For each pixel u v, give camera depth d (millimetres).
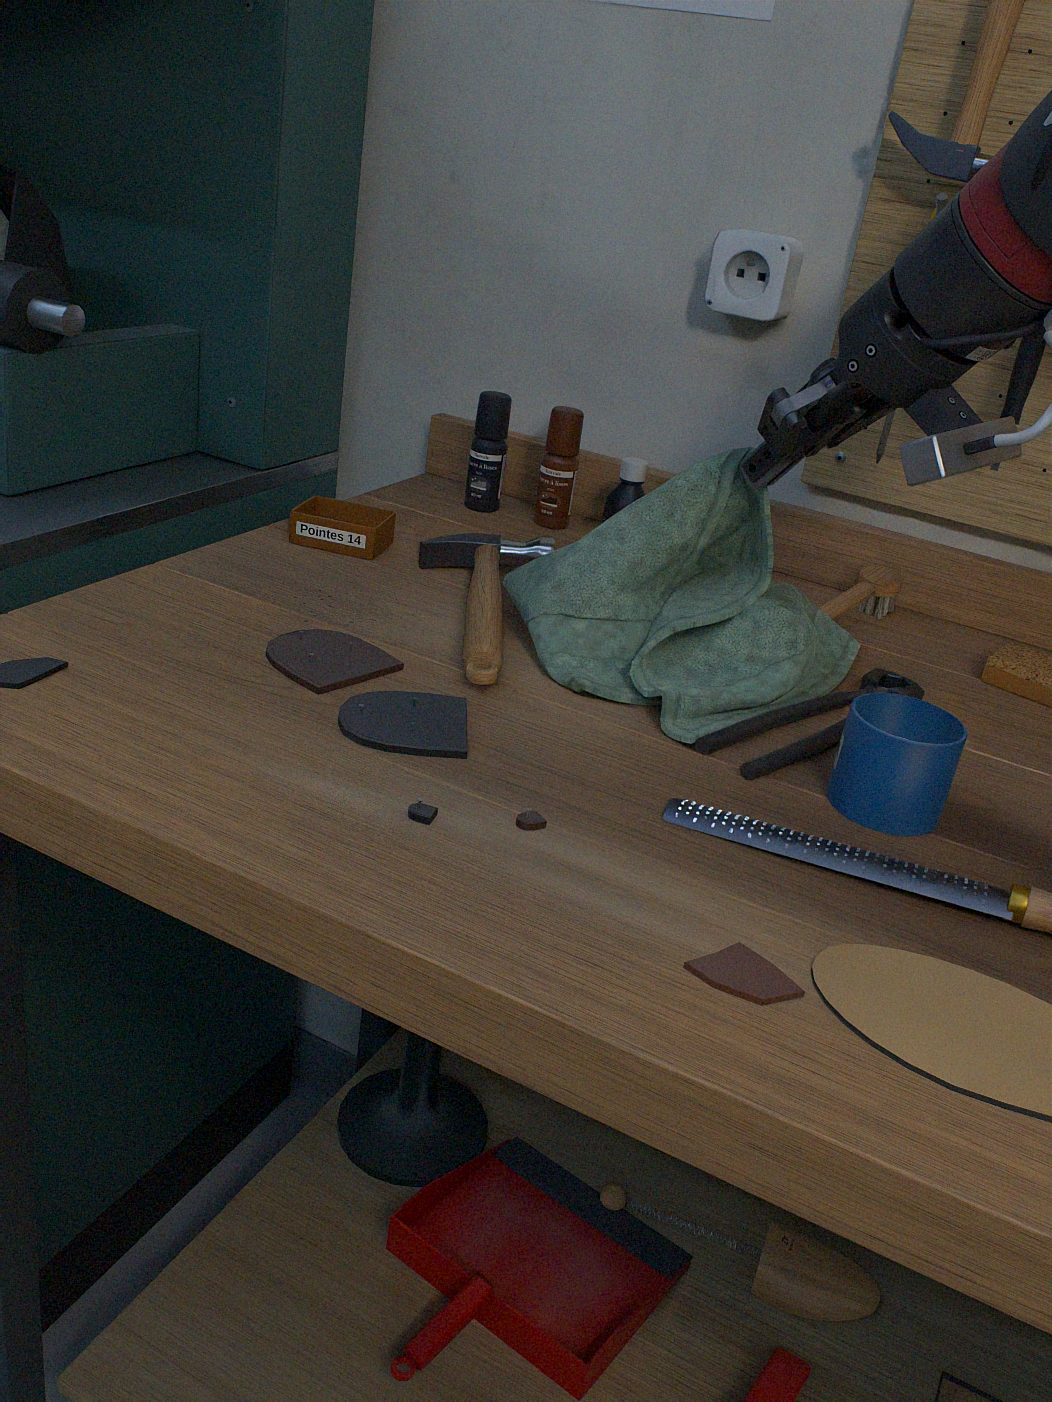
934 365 693
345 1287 1172
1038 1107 506
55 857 645
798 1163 488
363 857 610
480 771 706
